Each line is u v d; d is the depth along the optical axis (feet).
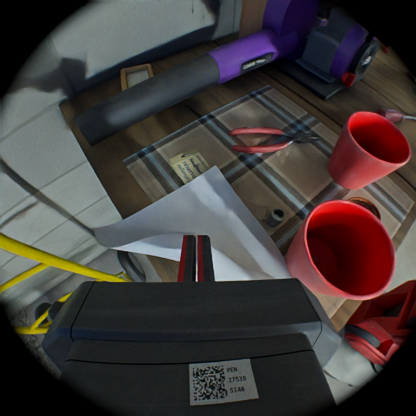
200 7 1.552
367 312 2.087
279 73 1.632
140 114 1.153
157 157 1.197
